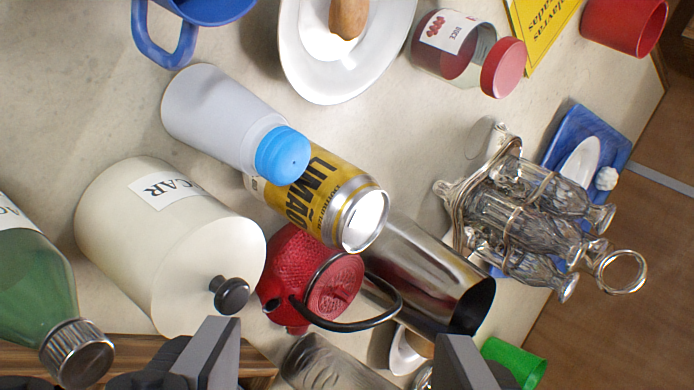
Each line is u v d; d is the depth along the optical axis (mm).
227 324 138
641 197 1418
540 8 836
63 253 484
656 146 1423
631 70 1202
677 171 1392
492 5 763
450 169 863
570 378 1420
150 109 485
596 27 934
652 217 1399
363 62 609
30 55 404
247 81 541
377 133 708
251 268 474
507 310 1285
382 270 722
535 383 1259
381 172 746
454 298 675
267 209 630
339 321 825
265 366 650
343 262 620
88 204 466
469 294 768
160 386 102
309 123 620
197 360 117
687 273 1344
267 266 611
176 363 115
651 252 1387
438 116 783
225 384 131
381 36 614
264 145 440
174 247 416
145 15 417
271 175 442
